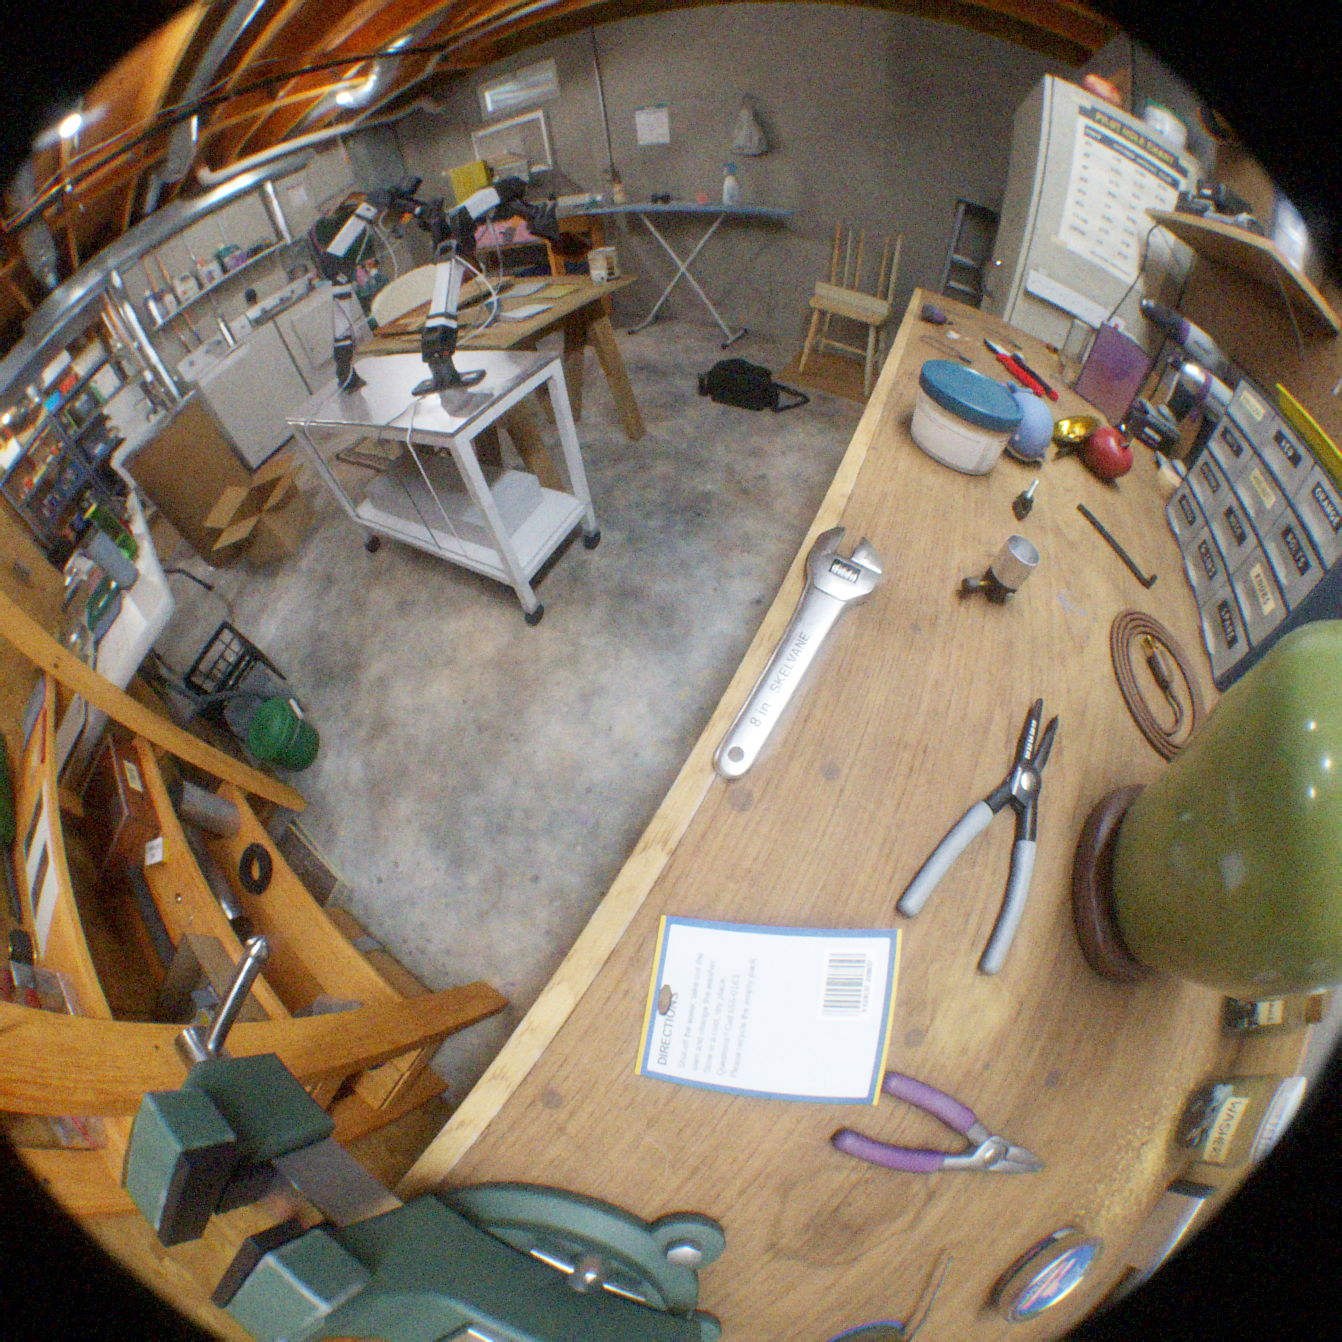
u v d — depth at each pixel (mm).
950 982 166
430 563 1622
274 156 1051
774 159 1432
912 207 1308
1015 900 173
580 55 1046
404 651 1426
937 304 652
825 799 227
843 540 315
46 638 362
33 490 1372
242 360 1877
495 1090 161
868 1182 112
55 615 786
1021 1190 73
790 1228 103
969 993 160
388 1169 404
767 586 1417
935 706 245
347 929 850
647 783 1145
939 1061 144
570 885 1030
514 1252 84
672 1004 179
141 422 2081
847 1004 152
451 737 1255
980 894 187
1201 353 205
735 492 1651
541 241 2035
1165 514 320
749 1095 143
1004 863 192
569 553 1563
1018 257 518
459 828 1120
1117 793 180
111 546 639
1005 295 642
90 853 443
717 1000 174
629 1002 185
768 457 1752
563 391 1050
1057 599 273
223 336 1819
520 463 1880
